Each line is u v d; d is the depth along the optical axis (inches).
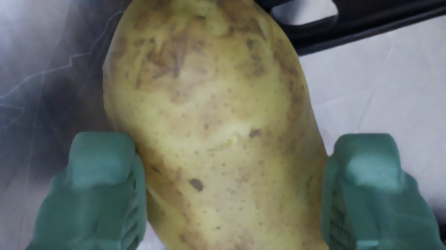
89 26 10.21
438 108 12.17
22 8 9.90
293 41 10.65
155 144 9.05
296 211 9.77
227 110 8.95
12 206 10.39
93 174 8.64
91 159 8.63
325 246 10.13
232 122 9.02
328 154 11.73
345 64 11.50
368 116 11.81
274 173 9.41
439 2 9.77
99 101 10.46
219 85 8.86
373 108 11.80
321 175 10.19
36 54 10.07
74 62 10.25
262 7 10.20
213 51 8.86
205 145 9.02
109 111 9.55
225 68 8.87
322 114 11.55
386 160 8.66
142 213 9.15
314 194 10.00
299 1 11.06
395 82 11.83
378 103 11.81
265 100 9.13
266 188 9.41
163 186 9.29
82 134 8.92
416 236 8.08
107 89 9.43
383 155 8.69
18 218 10.45
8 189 10.33
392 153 8.71
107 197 8.45
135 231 8.86
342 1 10.10
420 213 8.34
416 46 11.81
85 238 7.85
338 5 10.16
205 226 9.44
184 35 8.86
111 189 8.57
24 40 9.99
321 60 11.36
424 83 11.99
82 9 10.13
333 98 11.55
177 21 8.92
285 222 9.69
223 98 8.90
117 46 9.18
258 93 9.07
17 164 10.30
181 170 9.12
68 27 10.13
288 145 9.46
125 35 9.10
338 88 11.55
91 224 8.09
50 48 10.11
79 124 10.44
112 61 9.19
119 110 9.18
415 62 11.86
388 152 8.71
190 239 9.58
